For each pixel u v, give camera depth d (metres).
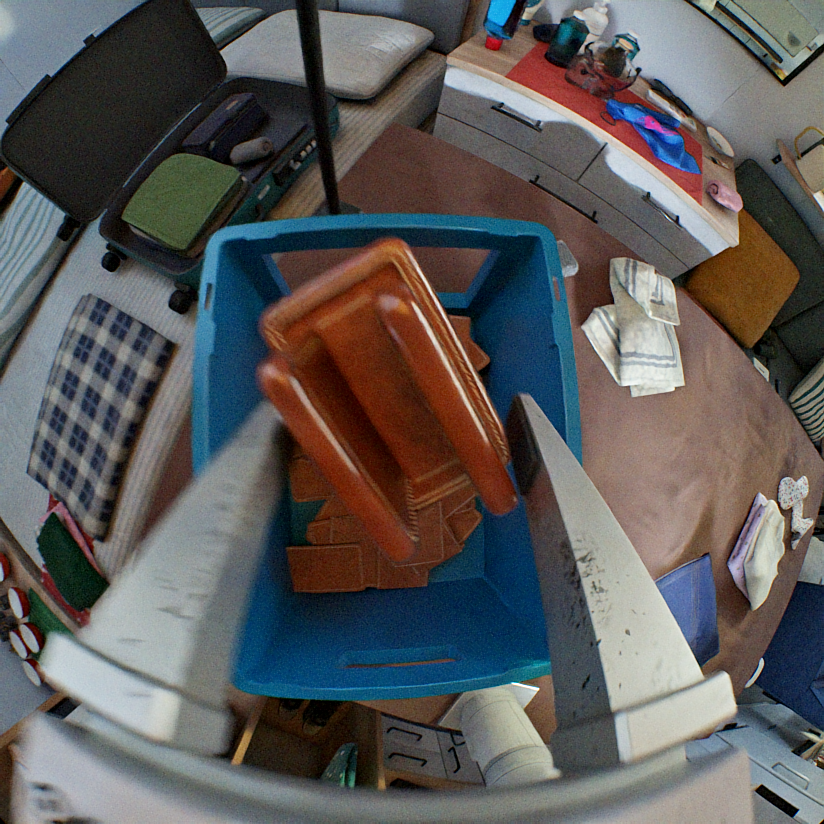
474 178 0.537
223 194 0.564
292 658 0.281
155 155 0.563
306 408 0.094
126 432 0.583
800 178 0.420
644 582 0.064
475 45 0.536
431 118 0.987
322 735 1.015
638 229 0.748
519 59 0.543
